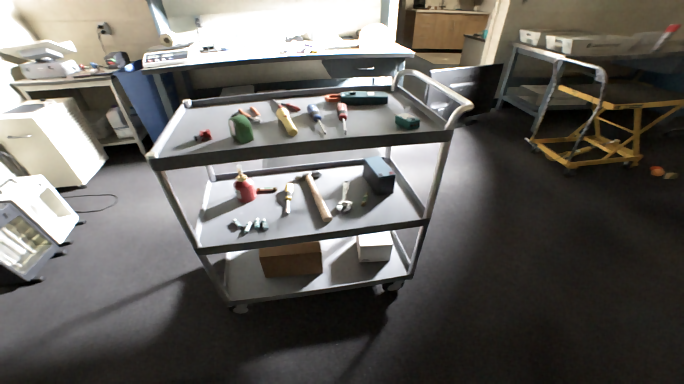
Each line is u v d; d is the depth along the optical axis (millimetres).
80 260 1475
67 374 1017
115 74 1939
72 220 1659
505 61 2874
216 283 1022
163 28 2098
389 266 1272
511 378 998
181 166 686
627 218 1697
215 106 989
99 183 2087
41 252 1423
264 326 1199
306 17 2368
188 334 1160
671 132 2764
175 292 1327
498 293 1303
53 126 1773
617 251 1479
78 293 1307
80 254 1510
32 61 2067
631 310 1197
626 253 1466
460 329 1170
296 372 1044
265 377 1027
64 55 2246
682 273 1354
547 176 2091
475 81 2608
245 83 2683
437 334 1157
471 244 1558
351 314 1245
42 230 1448
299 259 1167
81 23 2122
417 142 766
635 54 2221
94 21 2127
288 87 2699
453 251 1522
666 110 2840
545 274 1376
